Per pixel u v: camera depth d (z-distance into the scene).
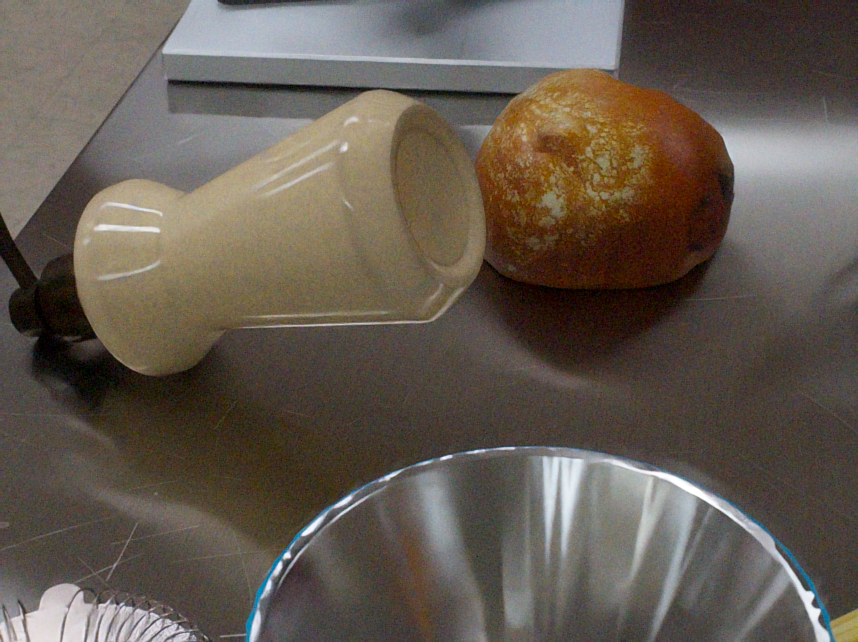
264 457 0.539
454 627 0.372
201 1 0.797
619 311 0.602
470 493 0.372
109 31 2.982
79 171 0.698
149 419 0.557
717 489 0.520
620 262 0.601
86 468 0.537
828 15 0.802
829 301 0.603
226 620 0.479
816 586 0.484
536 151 0.598
